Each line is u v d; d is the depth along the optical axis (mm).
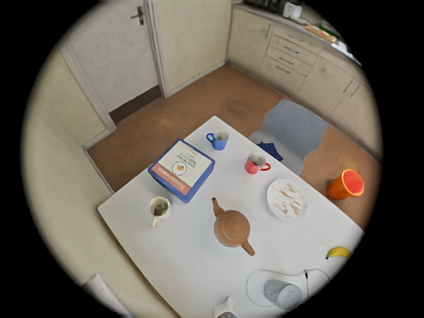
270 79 2179
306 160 1689
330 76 1593
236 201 710
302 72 1803
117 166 1583
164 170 685
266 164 717
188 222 658
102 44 1201
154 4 1211
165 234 631
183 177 671
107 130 1732
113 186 1473
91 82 1340
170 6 1336
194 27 1699
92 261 395
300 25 1556
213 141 807
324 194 1488
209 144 866
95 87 1398
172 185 651
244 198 718
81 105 1345
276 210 682
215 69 2500
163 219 639
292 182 744
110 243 596
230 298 467
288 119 1069
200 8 1573
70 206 522
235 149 854
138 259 577
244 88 2288
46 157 602
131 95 1765
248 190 738
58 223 381
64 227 396
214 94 2194
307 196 728
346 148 1797
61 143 976
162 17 1363
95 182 1117
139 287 502
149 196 709
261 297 517
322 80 1687
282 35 1690
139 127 1851
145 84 1812
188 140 875
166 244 611
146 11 1251
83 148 1590
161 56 1640
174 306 498
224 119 1957
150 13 1255
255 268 573
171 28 1511
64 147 983
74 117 1360
